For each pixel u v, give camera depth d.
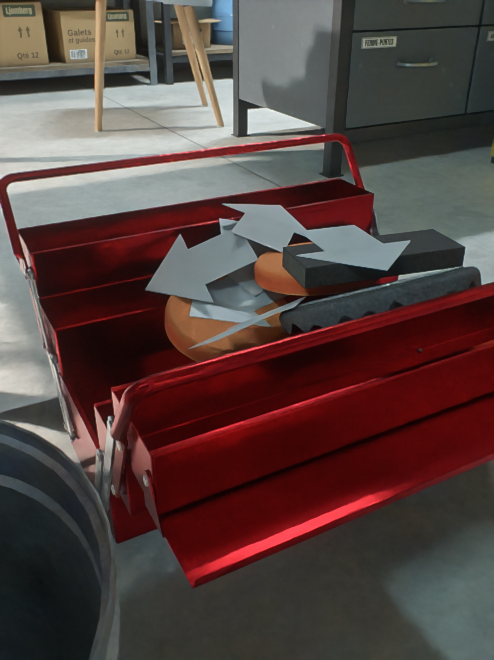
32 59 2.938
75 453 0.799
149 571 0.645
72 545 0.367
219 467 0.477
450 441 0.551
